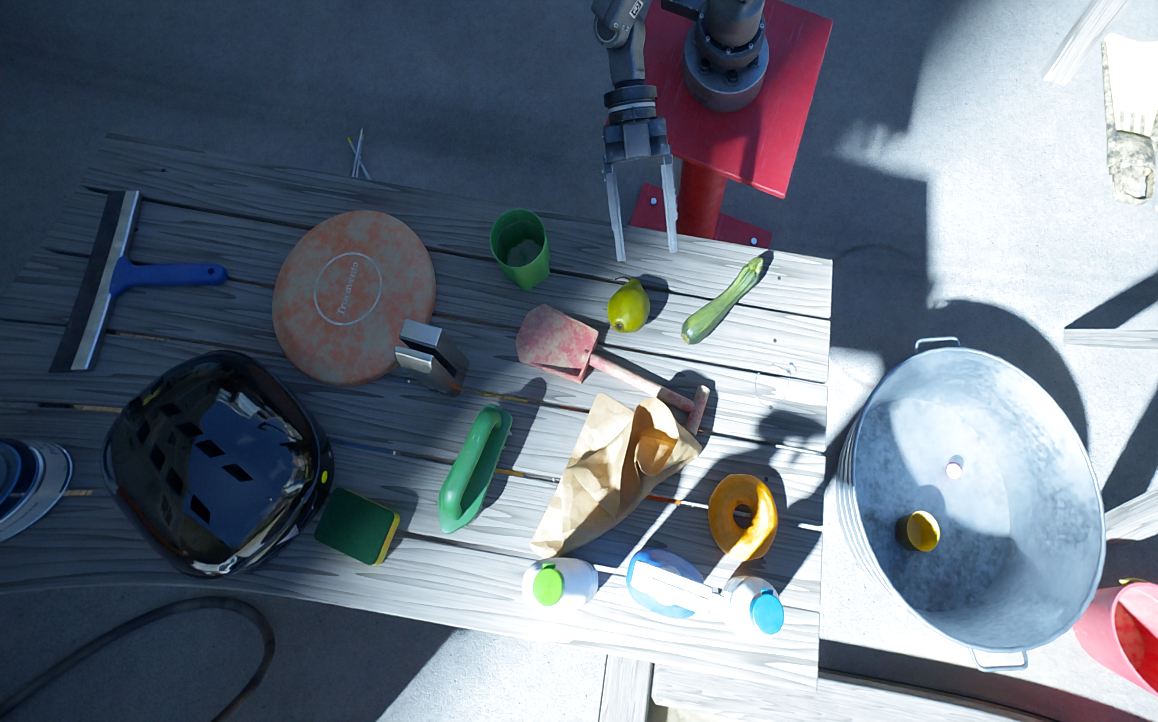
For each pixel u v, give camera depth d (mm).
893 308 1873
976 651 1606
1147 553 1694
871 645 1601
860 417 1482
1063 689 1591
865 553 1455
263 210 1027
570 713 1535
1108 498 1731
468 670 1555
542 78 2072
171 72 2026
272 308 959
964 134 2061
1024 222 1973
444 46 2095
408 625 1580
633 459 902
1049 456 1569
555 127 2019
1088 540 1452
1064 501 1534
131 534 881
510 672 1556
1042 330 1868
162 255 998
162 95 2000
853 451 1456
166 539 781
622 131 768
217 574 809
